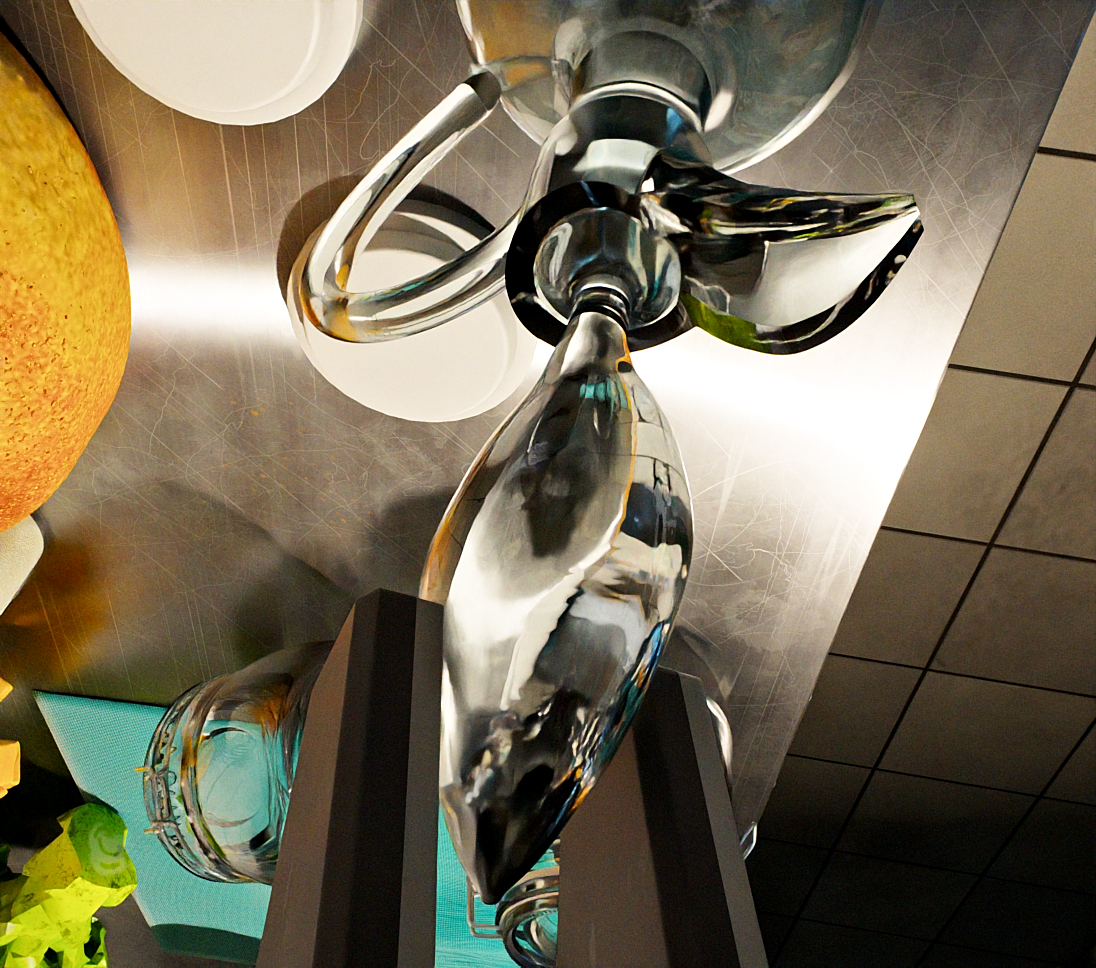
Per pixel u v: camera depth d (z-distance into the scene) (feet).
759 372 1.323
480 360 1.297
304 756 0.394
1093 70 3.899
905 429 1.349
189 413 1.497
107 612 1.826
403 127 1.174
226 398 1.469
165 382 1.465
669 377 1.346
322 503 1.580
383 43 1.116
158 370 1.453
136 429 1.532
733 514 1.484
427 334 1.282
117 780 2.186
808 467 1.411
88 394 1.278
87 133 1.231
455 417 1.400
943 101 1.077
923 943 8.212
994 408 4.919
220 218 1.282
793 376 1.320
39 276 1.143
